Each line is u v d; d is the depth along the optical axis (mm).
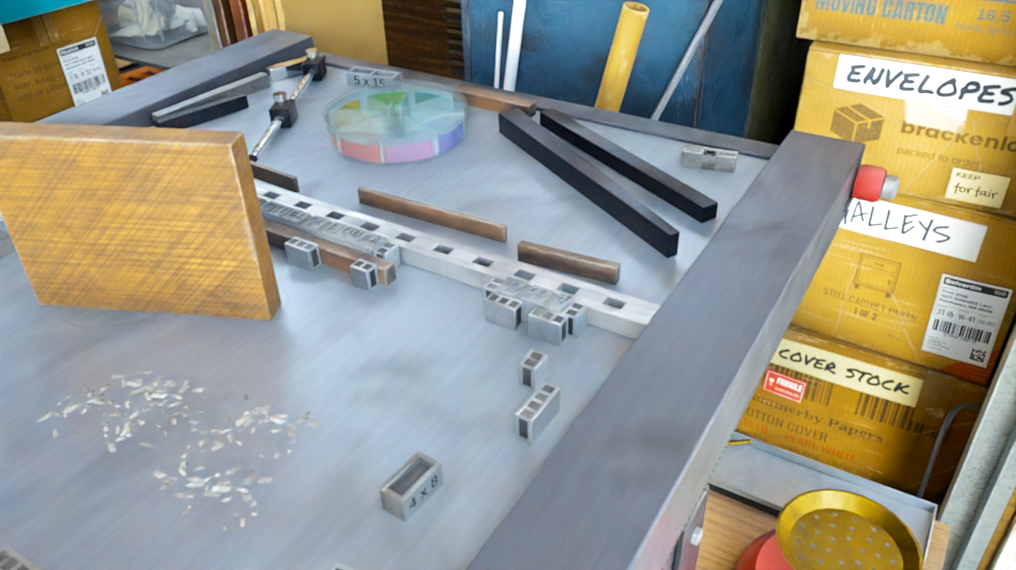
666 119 1252
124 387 549
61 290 616
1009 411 1038
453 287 636
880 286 1347
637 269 652
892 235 1296
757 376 584
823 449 1564
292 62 1013
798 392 1522
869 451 1514
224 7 1272
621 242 685
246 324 603
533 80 1340
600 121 881
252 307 601
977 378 1340
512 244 686
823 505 791
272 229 683
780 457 998
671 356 527
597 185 725
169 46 2051
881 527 770
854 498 788
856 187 757
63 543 446
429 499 465
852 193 781
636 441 467
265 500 467
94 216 573
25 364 571
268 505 464
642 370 517
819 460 1585
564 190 761
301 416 523
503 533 416
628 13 1076
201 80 948
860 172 755
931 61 1149
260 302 597
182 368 564
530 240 691
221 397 539
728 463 992
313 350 577
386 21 3236
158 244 579
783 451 991
